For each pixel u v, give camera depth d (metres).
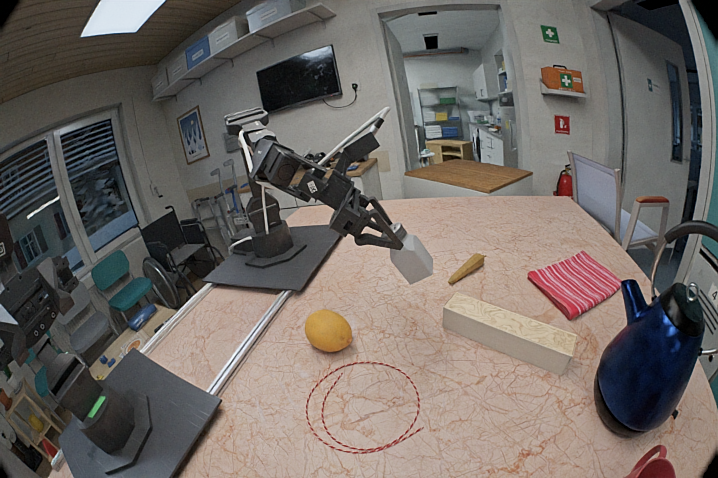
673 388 0.092
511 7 1.095
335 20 1.541
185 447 0.262
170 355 0.490
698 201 0.360
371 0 1.387
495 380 0.335
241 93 2.053
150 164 2.330
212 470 0.252
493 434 0.258
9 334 0.057
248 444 0.301
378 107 1.834
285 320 0.566
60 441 0.167
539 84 1.341
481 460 0.230
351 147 0.346
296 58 1.712
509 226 0.756
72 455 0.157
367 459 0.271
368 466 0.261
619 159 1.130
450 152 4.992
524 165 1.677
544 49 1.179
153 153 2.349
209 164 2.547
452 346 0.420
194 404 0.342
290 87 1.851
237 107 2.134
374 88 1.767
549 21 1.029
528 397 0.287
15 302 0.078
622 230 0.806
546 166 1.619
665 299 0.140
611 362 0.203
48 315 0.125
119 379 0.378
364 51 1.632
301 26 1.604
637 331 0.175
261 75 1.849
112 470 0.174
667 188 0.960
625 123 0.992
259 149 0.413
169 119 2.409
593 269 0.459
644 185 1.083
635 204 0.603
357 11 1.463
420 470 0.242
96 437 0.188
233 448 0.293
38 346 0.181
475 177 1.550
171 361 0.472
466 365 0.377
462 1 1.200
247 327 0.561
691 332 0.088
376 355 0.440
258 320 0.579
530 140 1.578
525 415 0.264
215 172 2.278
